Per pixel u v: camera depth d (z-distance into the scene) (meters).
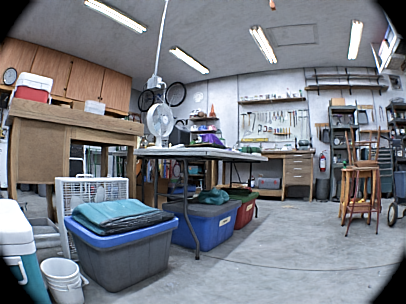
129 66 4.334
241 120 4.680
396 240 0.955
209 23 2.828
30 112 0.899
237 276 1.036
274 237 1.693
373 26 1.870
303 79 4.014
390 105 2.662
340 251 1.148
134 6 2.297
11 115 0.779
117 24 2.683
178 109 5.606
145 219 0.944
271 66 4.198
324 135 3.731
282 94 4.251
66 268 0.670
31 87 0.959
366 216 1.867
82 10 2.110
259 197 4.085
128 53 3.720
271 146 4.318
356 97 3.381
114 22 2.613
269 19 2.566
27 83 0.918
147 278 0.966
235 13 2.527
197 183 5.123
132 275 0.863
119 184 1.320
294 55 3.555
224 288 0.905
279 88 4.289
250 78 4.645
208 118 4.907
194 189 2.697
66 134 1.168
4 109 2.511
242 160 2.658
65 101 3.410
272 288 0.861
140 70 4.599
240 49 3.608
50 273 0.594
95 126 1.360
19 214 0.543
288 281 0.908
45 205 2.065
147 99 5.675
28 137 0.909
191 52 3.812
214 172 4.306
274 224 2.114
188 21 2.779
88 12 2.201
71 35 2.686
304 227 1.895
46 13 1.847
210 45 3.526
